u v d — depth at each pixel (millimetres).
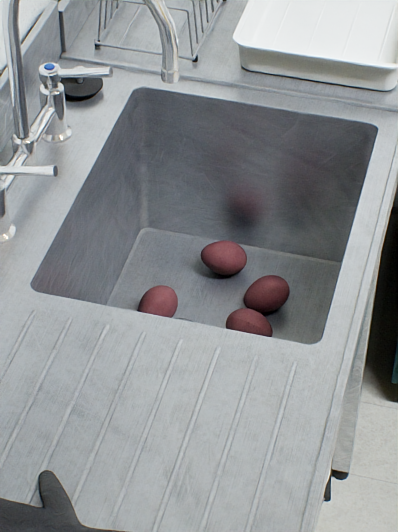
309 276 2154
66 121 1927
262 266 2171
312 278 2151
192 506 1431
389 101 2019
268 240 2190
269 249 2200
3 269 1717
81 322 1644
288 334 2051
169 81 1659
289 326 2065
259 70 2067
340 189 2076
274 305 2058
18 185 1850
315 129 2010
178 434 1508
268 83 2052
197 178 2138
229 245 2121
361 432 2677
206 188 2148
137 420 1523
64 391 1556
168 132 2089
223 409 1538
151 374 1578
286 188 2104
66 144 1925
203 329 1638
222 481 1458
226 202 2157
